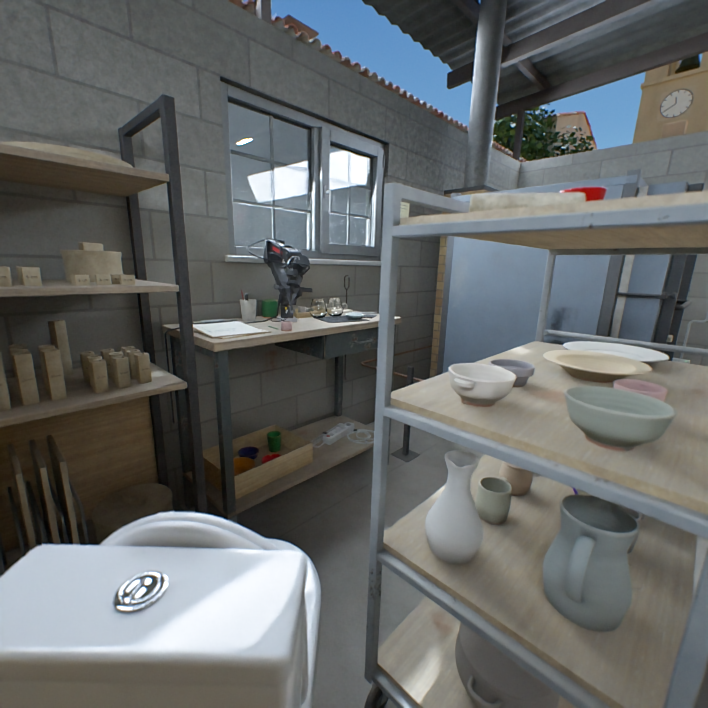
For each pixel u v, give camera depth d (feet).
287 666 1.220
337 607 4.376
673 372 3.491
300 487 6.693
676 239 2.844
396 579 4.784
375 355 9.162
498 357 3.911
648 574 2.687
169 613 1.350
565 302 6.604
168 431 5.820
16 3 3.888
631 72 10.793
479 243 7.528
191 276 5.639
